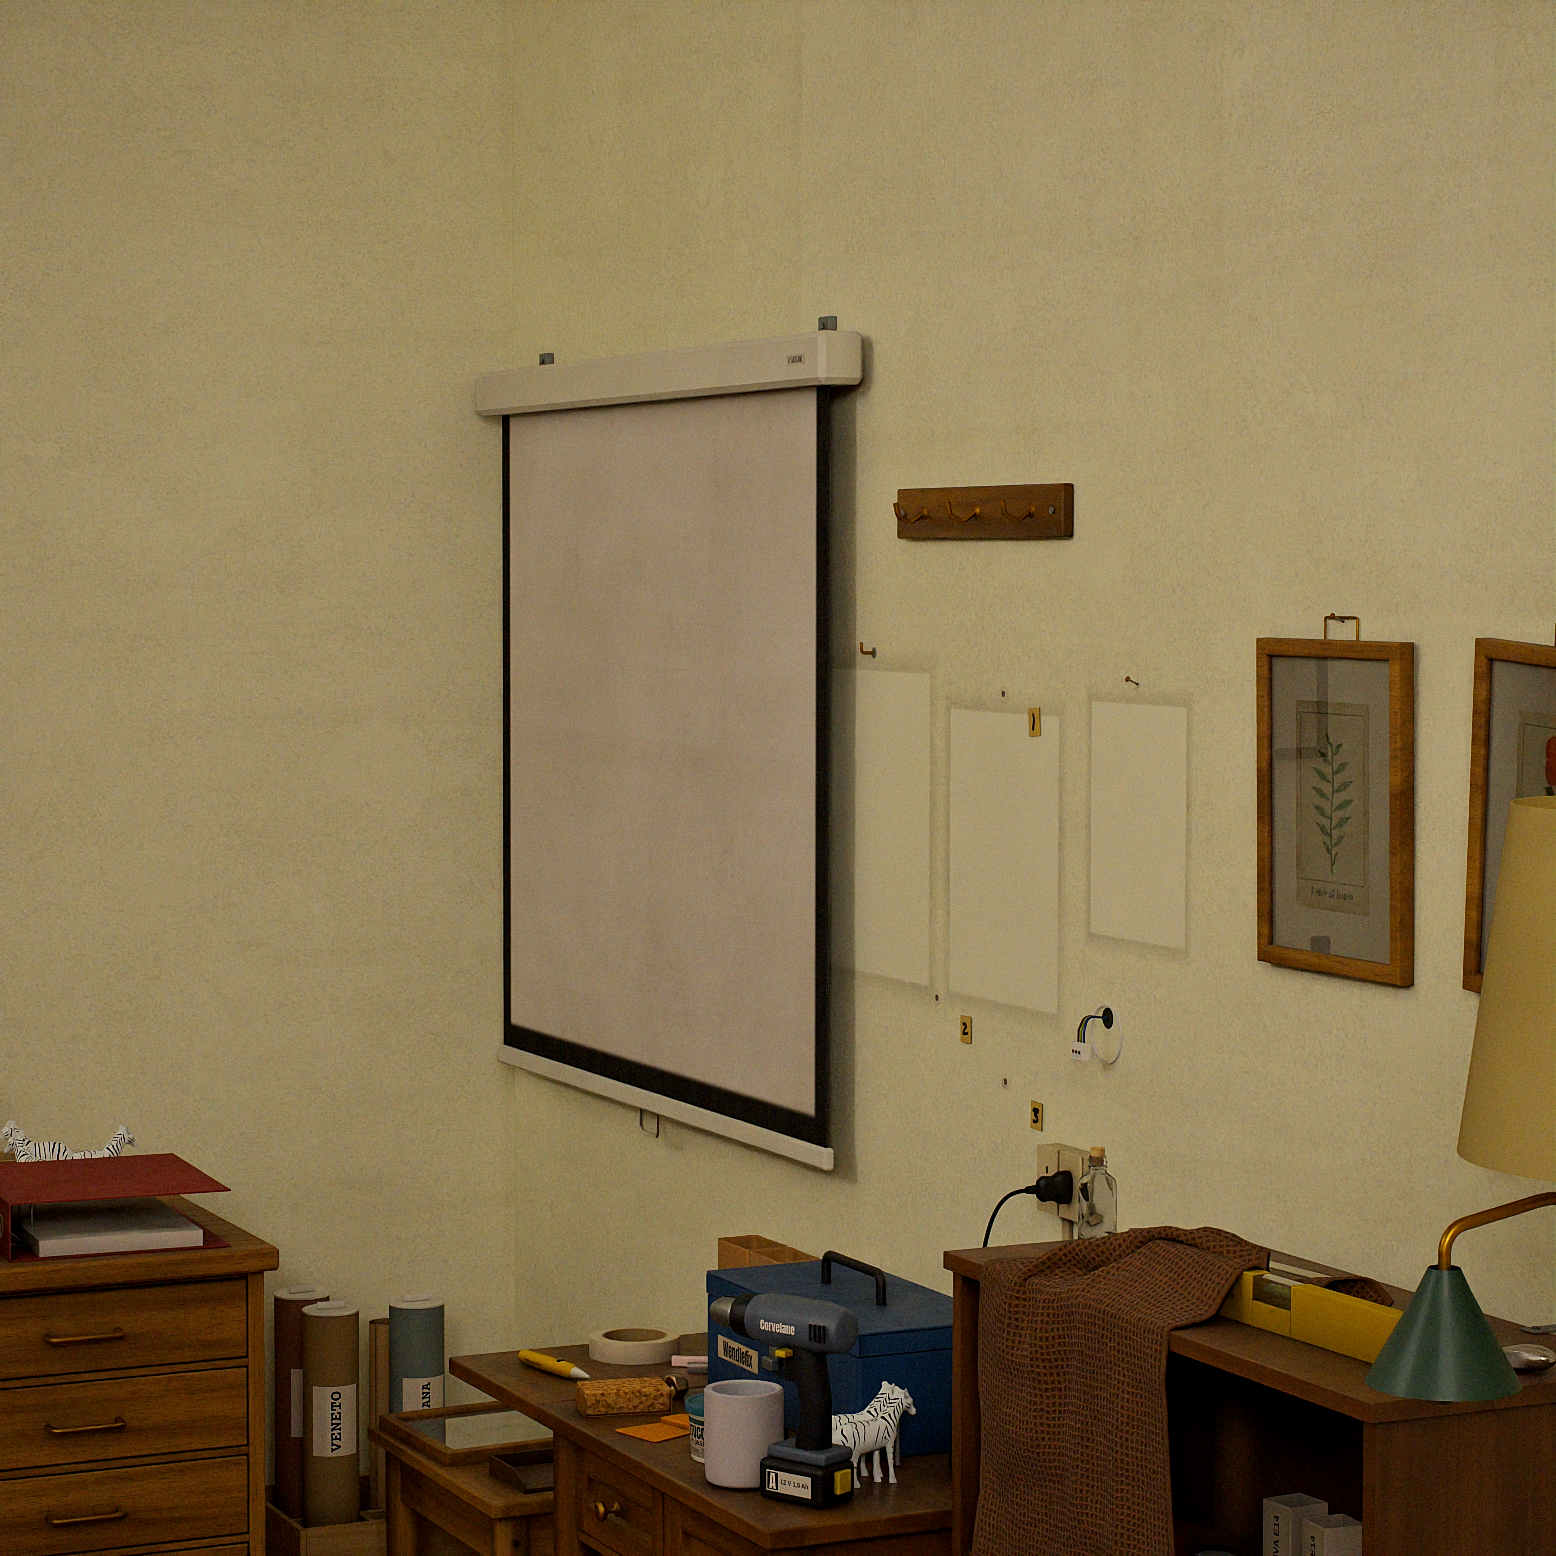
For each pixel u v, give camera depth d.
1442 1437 3.120
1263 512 3.806
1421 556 3.561
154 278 5.420
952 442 4.406
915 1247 4.538
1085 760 4.142
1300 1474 3.735
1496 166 3.440
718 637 4.907
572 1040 5.395
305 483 5.535
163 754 5.463
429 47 5.584
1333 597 3.696
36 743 5.381
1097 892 4.124
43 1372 4.684
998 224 4.293
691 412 4.968
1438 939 3.550
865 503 4.614
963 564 4.388
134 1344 4.734
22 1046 5.395
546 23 5.516
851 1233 4.695
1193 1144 3.956
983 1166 4.377
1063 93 4.152
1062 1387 3.549
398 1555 5.113
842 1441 3.946
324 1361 5.283
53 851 5.400
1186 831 3.954
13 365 5.338
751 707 4.820
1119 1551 3.437
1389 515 3.607
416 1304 5.347
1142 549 4.022
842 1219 4.717
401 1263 5.665
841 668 4.684
